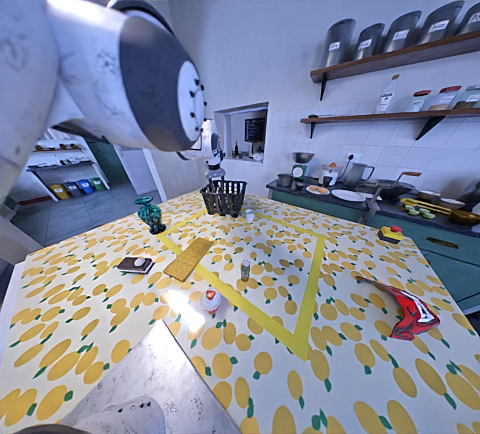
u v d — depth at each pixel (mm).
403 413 222
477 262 611
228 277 472
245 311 376
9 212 2368
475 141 725
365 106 928
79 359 287
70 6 77
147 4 124
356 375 264
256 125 3664
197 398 233
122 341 316
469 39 539
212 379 264
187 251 569
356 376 263
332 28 761
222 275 479
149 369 265
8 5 50
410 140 873
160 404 227
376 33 690
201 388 244
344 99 977
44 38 64
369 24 759
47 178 2982
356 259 528
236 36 1195
